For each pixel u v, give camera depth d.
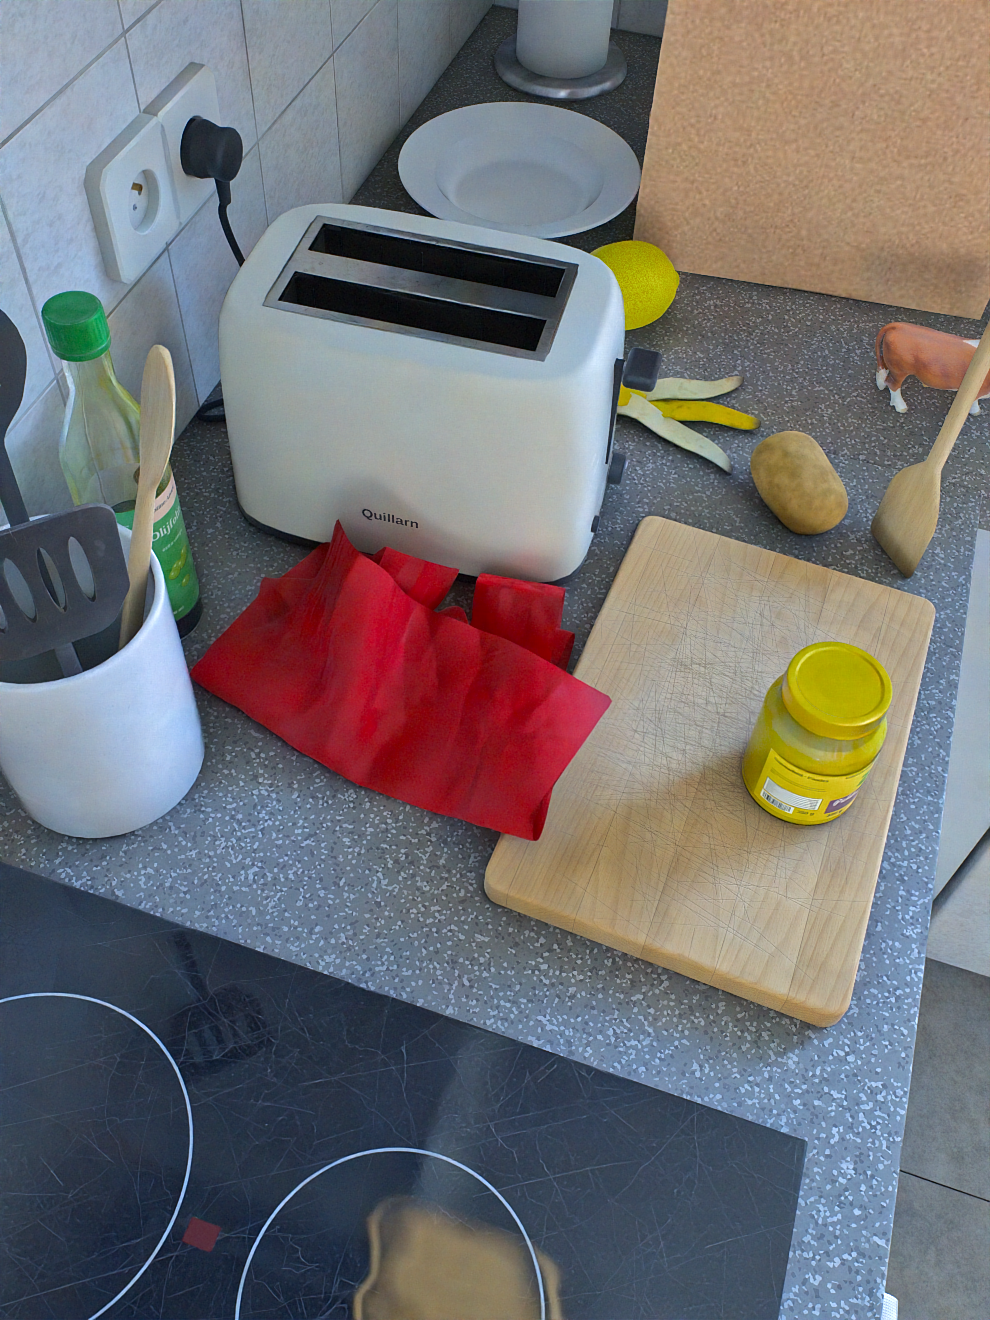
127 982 0.682
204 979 0.685
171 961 0.690
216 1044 0.663
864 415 1.003
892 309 1.091
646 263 1.006
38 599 0.511
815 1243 0.619
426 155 1.155
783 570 0.867
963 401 0.786
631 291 1.005
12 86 0.653
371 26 1.091
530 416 0.740
